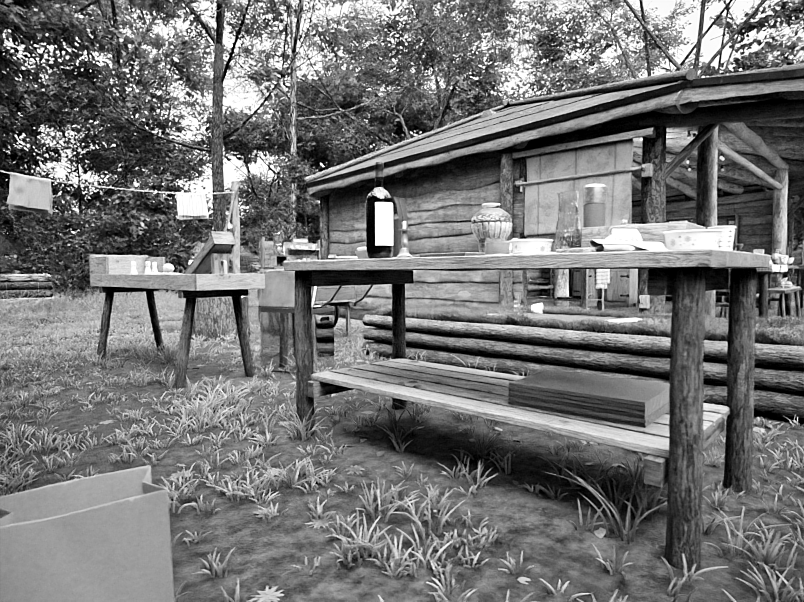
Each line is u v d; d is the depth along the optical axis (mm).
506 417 1589
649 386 1652
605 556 1286
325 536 1390
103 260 4041
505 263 1491
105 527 803
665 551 1309
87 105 17130
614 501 1591
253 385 3096
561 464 1873
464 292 6286
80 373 3558
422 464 1907
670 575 1187
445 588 1158
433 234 6568
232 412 2620
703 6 19931
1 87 17271
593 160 5127
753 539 1284
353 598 1124
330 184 7482
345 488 1669
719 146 5916
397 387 1982
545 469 1851
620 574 1210
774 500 1590
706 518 1479
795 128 7020
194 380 3407
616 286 9985
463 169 6215
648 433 1421
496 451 1888
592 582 1180
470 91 25059
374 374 2236
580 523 1441
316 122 22075
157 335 4435
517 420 1563
